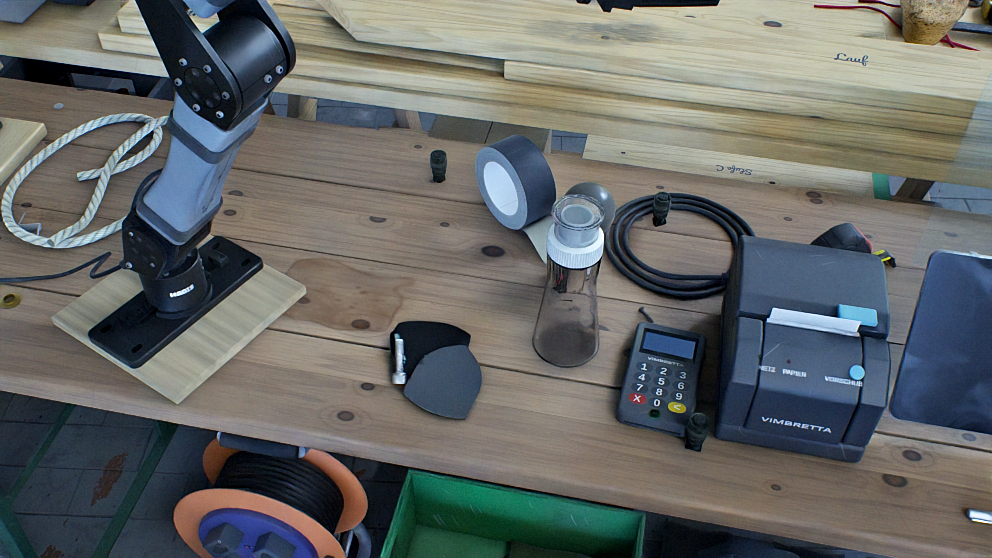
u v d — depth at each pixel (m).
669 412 0.959
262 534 1.485
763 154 1.273
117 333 1.018
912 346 0.927
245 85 0.747
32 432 1.892
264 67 0.762
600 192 1.043
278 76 0.783
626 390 0.978
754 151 1.273
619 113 1.287
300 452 1.463
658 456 0.945
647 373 0.994
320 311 1.076
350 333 1.053
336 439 0.957
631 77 1.264
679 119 1.274
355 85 1.337
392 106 1.344
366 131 1.312
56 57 1.409
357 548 1.724
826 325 0.906
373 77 1.329
